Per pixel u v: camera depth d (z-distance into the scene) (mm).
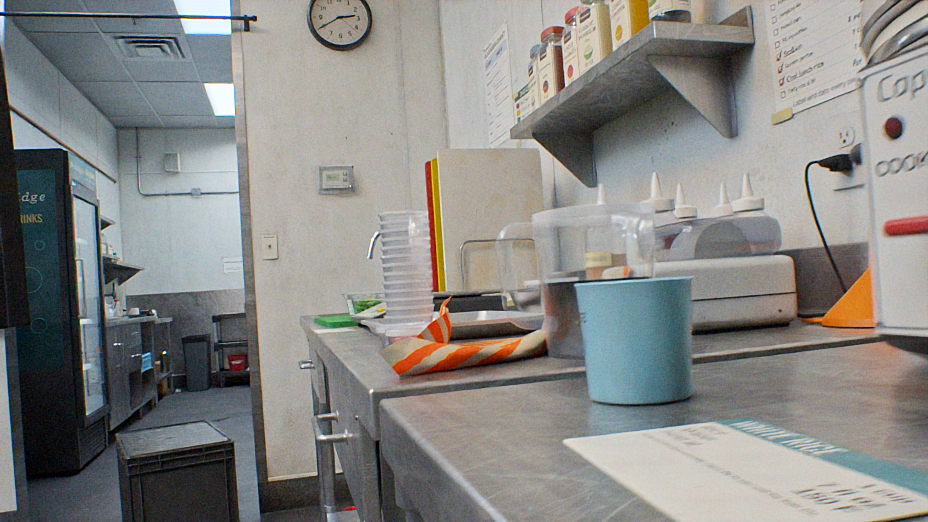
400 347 553
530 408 372
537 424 328
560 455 266
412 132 3207
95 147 6793
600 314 363
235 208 8086
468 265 1839
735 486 206
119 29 5015
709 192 1303
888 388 350
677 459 242
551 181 2054
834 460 224
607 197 1715
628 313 354
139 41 5383
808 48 1027
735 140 1217
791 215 1092
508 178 1879
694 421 309
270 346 3001
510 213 1877
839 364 448
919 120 293
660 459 244
